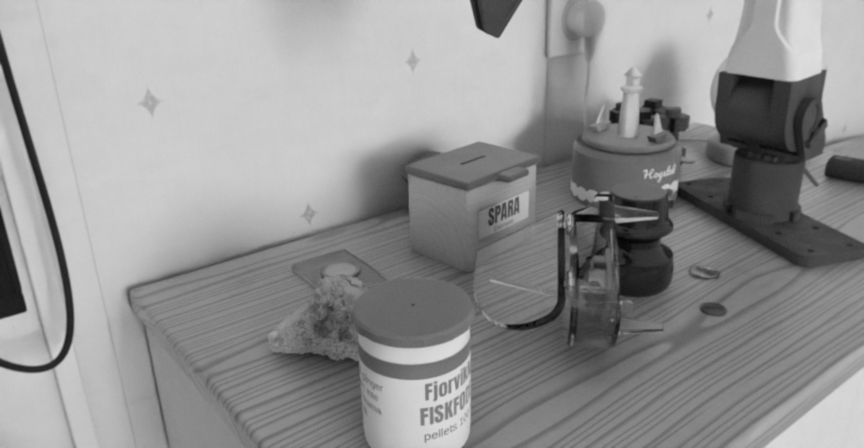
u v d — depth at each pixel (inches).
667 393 17.83
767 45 23.78
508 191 24.59
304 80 26.00
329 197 28.17
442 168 24.23
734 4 41.64
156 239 24.32
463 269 24.21
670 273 22.32
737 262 24.50
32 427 23.60
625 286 22.07
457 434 15.68
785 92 23.65
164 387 24.37
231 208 25.71
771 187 25.97
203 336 20.76
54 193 21.90
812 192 30.52
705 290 22.70
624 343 19.97
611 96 37.15
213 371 19.11
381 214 30.04
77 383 23.62
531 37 32.38
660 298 22.29
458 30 29.68
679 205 29.45
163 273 24.84
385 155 29.26
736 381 18.23
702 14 39.98
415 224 25.27
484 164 24.53
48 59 20.73
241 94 24.67
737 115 25.20
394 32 27.78
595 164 28.41
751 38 24.13
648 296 22.27
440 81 29.89
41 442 23.94
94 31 21.26
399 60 28.31
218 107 24.30
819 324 20.68
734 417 16.92
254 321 21.49
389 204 30.15
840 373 18.86
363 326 14.63
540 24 32.48
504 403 17.59
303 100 26.21
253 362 19.47
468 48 30.30
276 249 26.25
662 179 28.18
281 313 21.90
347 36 26.55
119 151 22.72
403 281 16.39
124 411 25.46
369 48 27.29
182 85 23.33
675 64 39.80
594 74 35.81
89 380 24.33
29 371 20.36
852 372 19.46
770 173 25.80
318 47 25.95
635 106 28.68
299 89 25.98
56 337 22.75
